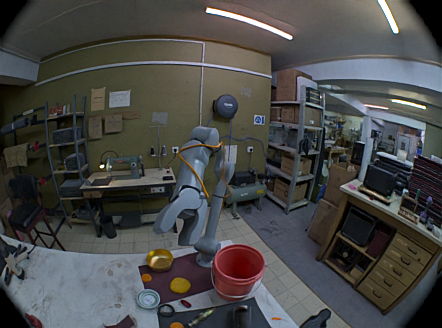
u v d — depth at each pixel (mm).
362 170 1293
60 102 1393
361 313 510
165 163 2263
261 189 2571
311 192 2591
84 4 524
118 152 1967
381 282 563
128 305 373
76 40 1088
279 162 3107
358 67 1405
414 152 3539
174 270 609
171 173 2039
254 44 2052
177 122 2169
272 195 2916
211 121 2340
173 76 1962
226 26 1554
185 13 1223
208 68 2093
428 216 355
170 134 2180
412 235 429
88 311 260
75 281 366
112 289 421
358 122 8336
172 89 2013
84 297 314
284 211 2523
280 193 2747
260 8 1068
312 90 2056
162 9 1079
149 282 516
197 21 1427
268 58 2362
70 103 1479
